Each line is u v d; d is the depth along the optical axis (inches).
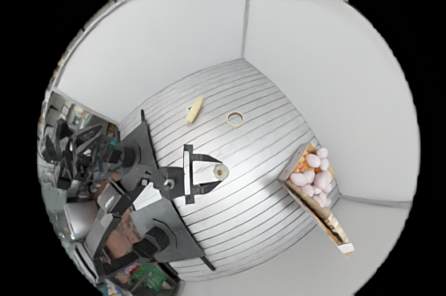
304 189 11.17
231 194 15.50
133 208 13.84
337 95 8.66
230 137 17.39
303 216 13.75
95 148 3.82
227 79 20.77
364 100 4.73
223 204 14.93
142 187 5.97
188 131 17.88
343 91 7.35
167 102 19.72
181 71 19.44
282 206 14.51
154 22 5.49
